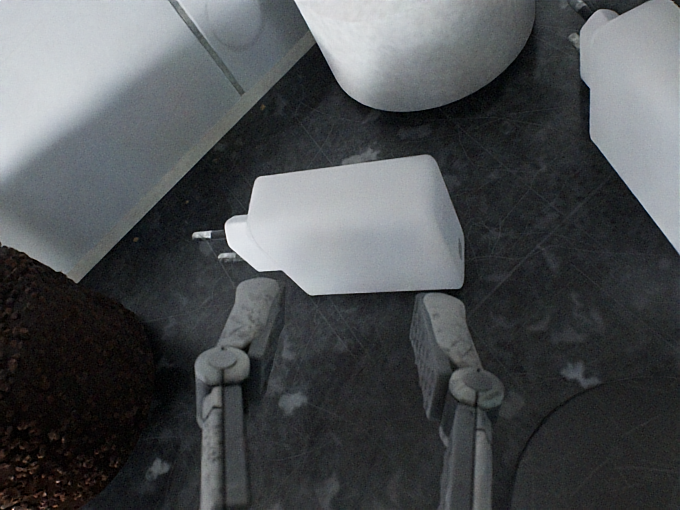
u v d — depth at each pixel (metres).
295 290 0.250
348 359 0.227
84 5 0.236
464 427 0.113
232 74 0.302
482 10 0.220
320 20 0.231
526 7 0.242
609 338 0.195
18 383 0.184
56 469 0.205
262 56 0.307
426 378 0.140
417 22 0.215
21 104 0.241
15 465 0.192
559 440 0.181
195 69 0.285
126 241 0.304
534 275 0.214
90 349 0.215
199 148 0.311
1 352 0.185
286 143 0.293
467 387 0.123
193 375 0.250
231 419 0.110
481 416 0.117
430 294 0.158
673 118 0.156
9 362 0.183
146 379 0.240
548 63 0.255
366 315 0.232
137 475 0.238
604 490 0.169
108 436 0.221
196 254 0.281
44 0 0.225
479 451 0.108
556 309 0.206
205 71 0.290
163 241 0.294
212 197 0.295
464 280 0.224
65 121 0.257
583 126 0.235
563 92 0.246
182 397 0.247
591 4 0.261
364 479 0.204
